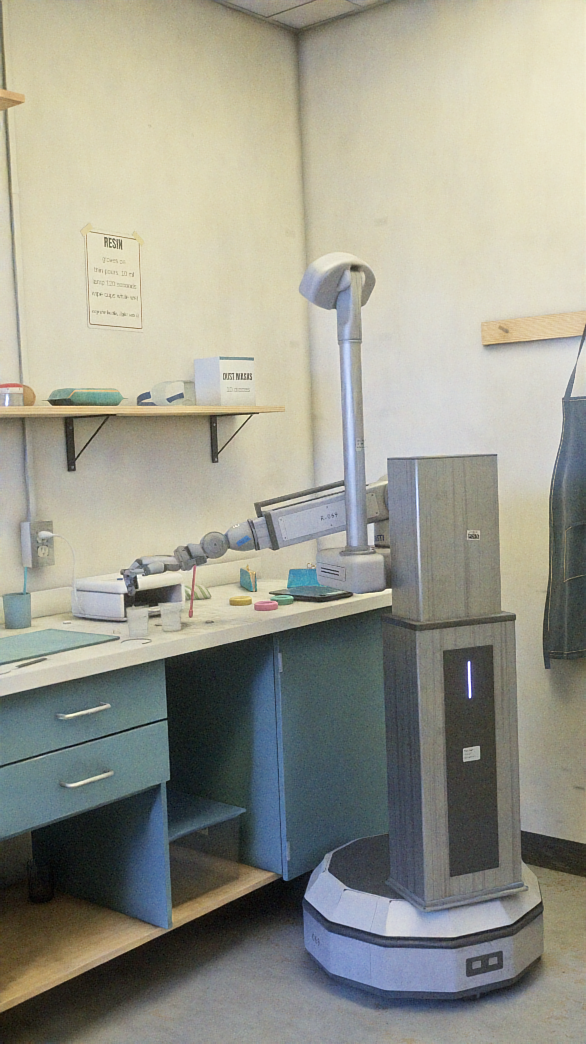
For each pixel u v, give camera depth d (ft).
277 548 9.281
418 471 8.576
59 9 10.315
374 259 12.409
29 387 9.813
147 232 11.167
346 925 9.016
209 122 11.798
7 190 9.918
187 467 11.632
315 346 13.029
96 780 8.130
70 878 9.688
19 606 9.520
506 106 11.250
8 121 9.869
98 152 10.684
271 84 12.523
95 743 8.269
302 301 12.983
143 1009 9.032
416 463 8.571
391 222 12.229
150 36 11.159
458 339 11.811
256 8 12.083
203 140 11.736
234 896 9.635
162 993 9.284
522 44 11.088
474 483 8.763
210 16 11.786
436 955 8.715
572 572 10.893
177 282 11.486
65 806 8.069
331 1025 8.670
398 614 8.987
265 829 10.059
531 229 11.182
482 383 11.670
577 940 9.946
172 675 10.673
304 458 13.052
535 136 11.077
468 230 11.634
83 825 9.516
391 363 12.373
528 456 11.399
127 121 10.950
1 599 9.849
